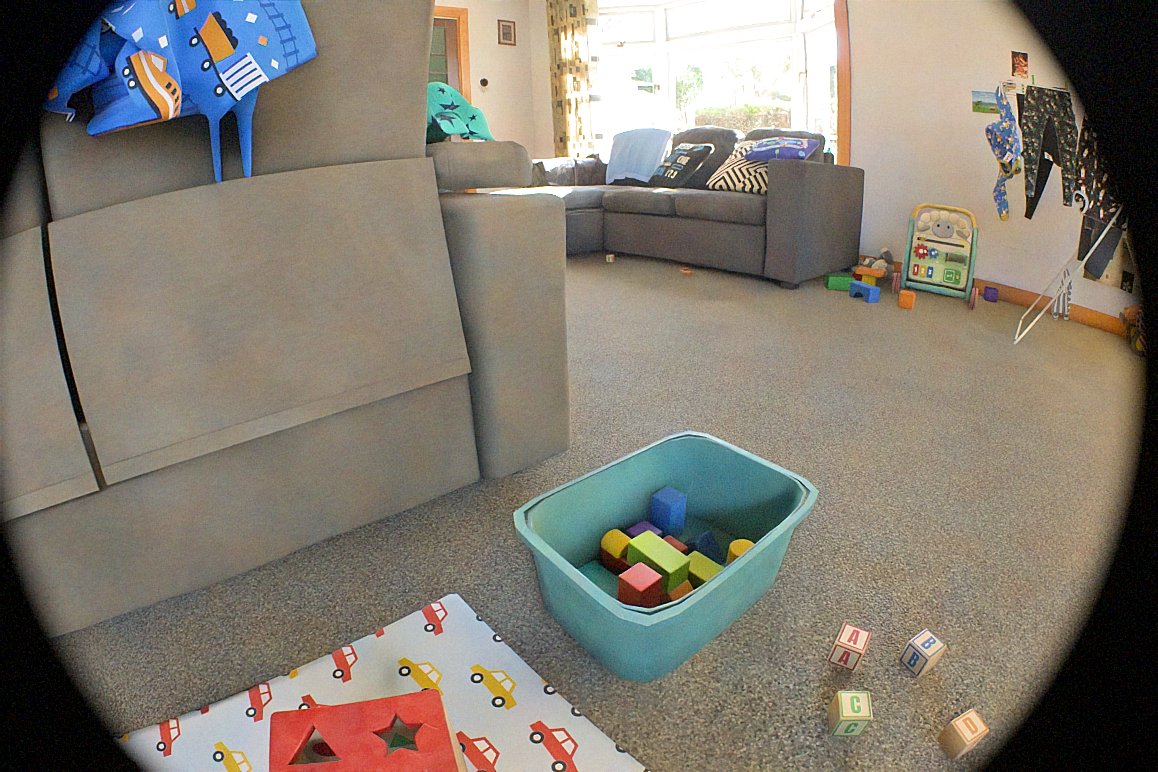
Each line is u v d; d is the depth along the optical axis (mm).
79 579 481
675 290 2333
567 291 2366
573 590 553
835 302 2109
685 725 480
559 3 3864
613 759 440
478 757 447
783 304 2080
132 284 497
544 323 865
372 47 594
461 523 842
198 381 562
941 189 2319
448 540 801
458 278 785
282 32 481
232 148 548
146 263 506
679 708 503
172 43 405
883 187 2594
